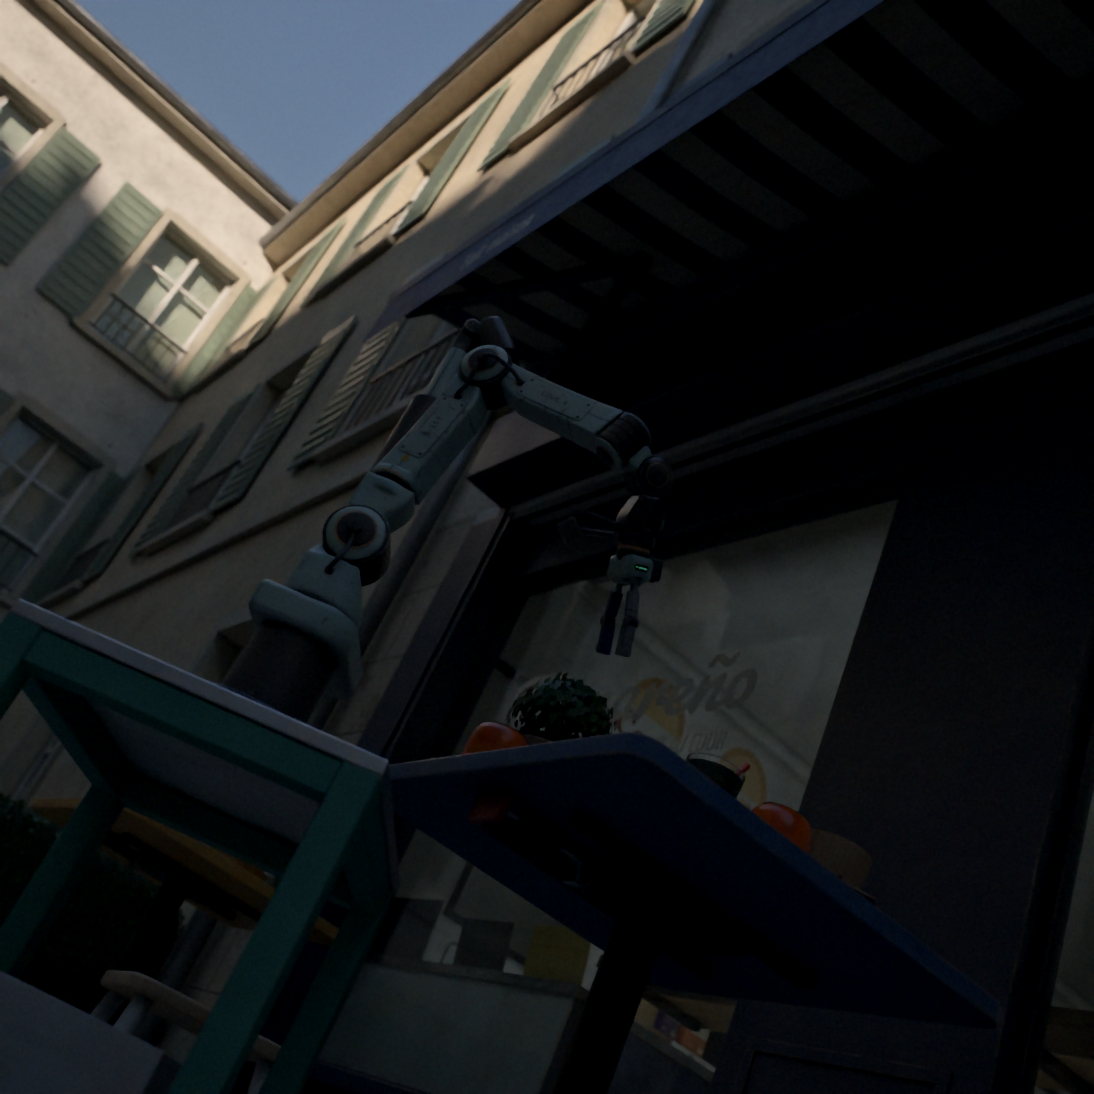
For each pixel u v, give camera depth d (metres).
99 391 13.295
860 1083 2.157
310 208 13.851
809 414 3.507
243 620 6.387
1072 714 2.316
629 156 3.310
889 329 3.211
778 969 1.474
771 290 3.767
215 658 6.613
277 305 12.433
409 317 4.422
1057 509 2.665
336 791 1.086
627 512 1.453
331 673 1.370
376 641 4.890
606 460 1.456
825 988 1.515
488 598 4.522
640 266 3.820
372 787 1.090
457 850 1.678
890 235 3.335
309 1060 1.346
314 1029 1.362
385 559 1.445
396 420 6.568
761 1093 2.301
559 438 4.216
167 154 14.282
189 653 6.906
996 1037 2.021
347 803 1.081
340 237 12.533
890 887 2.372
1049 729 2.322
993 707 2.457
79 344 13.256
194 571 8.088
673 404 3.818
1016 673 2.467
